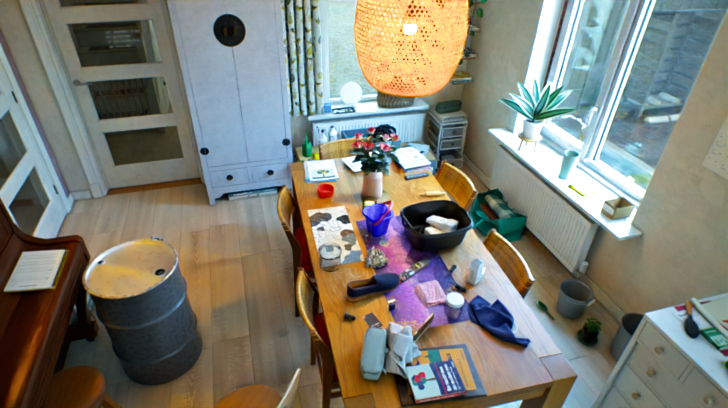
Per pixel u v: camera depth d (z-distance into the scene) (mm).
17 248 2293
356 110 4313
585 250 3156
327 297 2175
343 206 2816
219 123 3727
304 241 3000
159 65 3841
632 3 2802
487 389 1777
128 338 2372
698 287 2475
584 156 3400
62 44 3555
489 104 4246
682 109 2414
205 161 3881
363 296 2154
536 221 3586
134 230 3818
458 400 1737
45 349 1884
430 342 1963
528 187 3622
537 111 3445
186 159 4386
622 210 2859
